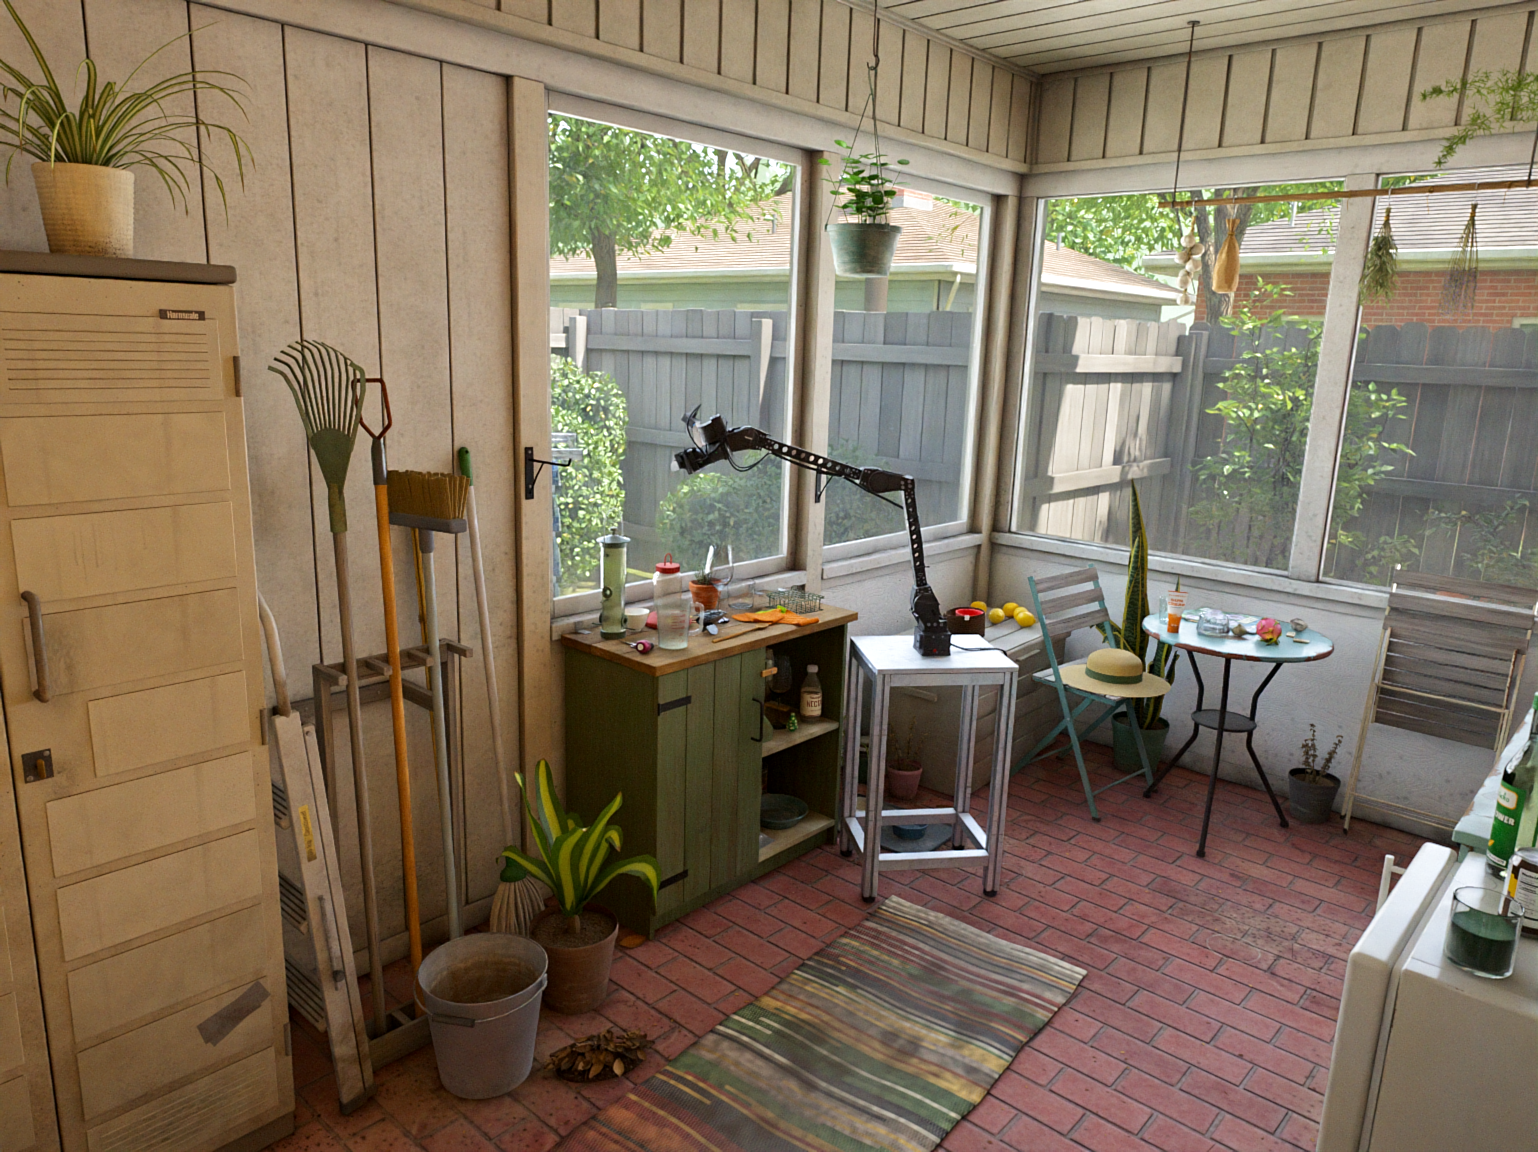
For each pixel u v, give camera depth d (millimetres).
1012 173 4322
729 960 2851
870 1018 2613
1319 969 2897
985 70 3979
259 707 1962
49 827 1734
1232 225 3489
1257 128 3742
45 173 1736
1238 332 5630
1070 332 5273
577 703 2996
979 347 4466
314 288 2344
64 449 1659
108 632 1750
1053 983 2777
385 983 2698
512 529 2841
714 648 2896
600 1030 2543
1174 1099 2374
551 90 2732
